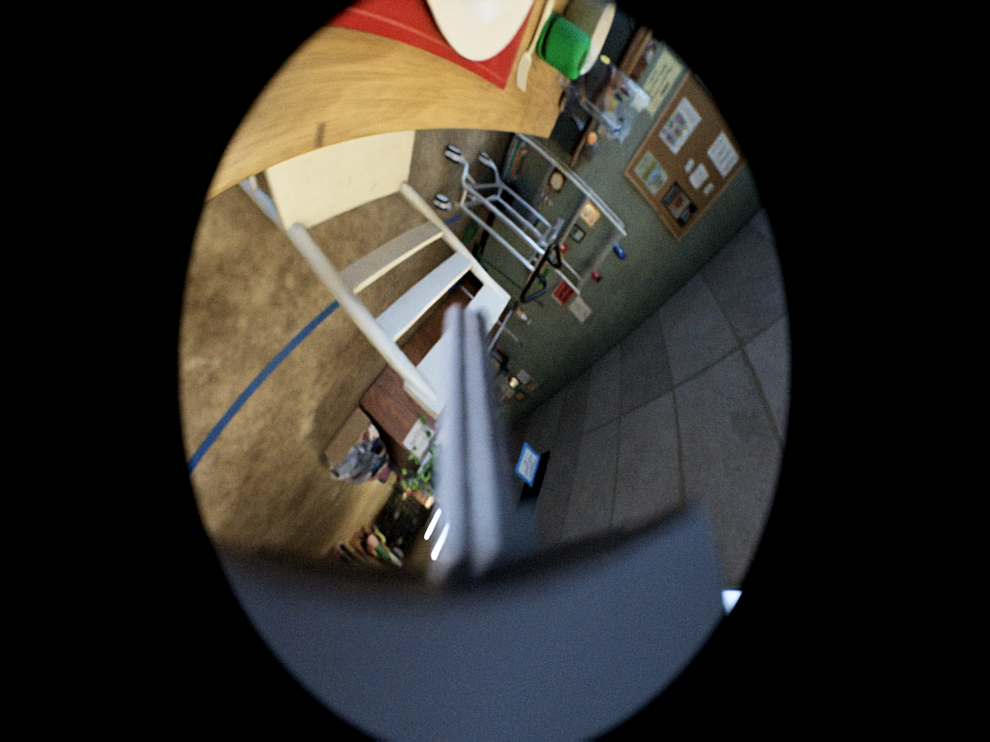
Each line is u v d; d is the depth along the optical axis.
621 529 0.054
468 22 0.100
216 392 0.500
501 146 1.714
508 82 0.216
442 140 1.050
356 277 0.350
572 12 0.172
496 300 0.556
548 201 1.869
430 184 1.211
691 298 1.539
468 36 0.109
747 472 0.622
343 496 2.715
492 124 0.254
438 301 2.608
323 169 0.293
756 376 0.733
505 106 0.249
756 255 0.901
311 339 0.951
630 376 2.015
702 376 1.148
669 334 1.679
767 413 0.611
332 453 1.634
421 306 0.411
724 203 1.107
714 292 1.270
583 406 2.666
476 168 1.588
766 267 0.798
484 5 0.102
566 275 2.460
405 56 0.101
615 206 1.733
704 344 1.224
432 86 0.138
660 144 1.207
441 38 0.107
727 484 0.704
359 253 0.996
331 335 1.098
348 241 0.882
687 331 1.456
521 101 0.274
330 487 2.089
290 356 0.850
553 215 2.129
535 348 3.449
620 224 1.771
